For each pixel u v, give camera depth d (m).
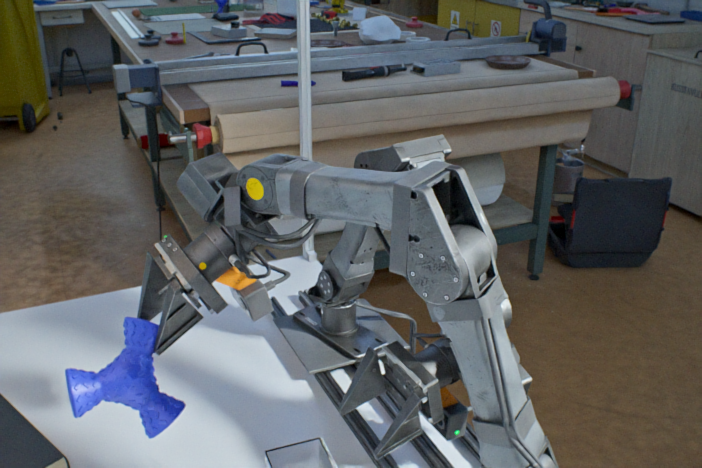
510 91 2.367
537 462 0.744
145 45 3.154
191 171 0.892
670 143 3.756
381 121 2.189
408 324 2.779
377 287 3.048
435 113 2.256
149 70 2.371
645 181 2.982
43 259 3.268
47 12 5.743
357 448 1.055
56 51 6.358
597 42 4.185
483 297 0.713
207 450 1.048
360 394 0.988
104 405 1.140
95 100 5.981
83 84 6.531
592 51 4.236
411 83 2.481
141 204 3.880
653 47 3.848
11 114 5.043
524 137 2.578
